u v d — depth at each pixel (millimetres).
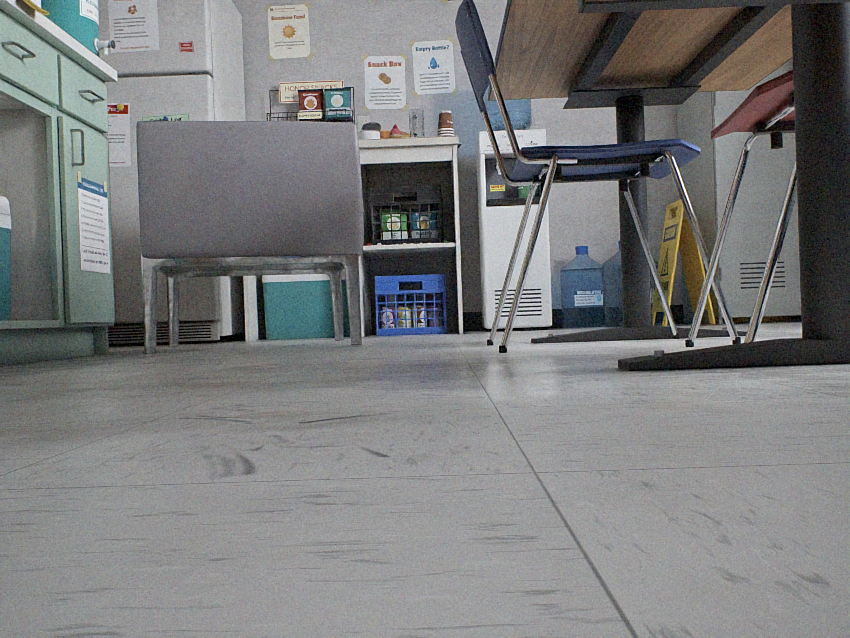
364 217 4182
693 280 3955
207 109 3635
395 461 482
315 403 837
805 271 1148
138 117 3640
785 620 219
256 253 2629
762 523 317
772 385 855
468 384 1001
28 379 1428
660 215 4372
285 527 337
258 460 503
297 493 403
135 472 477
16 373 1645
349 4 4396
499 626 222
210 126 2603
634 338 2256
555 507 355
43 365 1976
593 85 2167
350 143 2681
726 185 3787
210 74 3661
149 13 3636
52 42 2260
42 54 2183
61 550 314
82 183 2399
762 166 3783
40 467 506
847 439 503
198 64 3634
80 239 2372
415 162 4193
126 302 3645
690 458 458
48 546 320
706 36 1932
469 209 4390
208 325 3692
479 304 4391
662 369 1122
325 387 1032
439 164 4272
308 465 479
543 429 593
